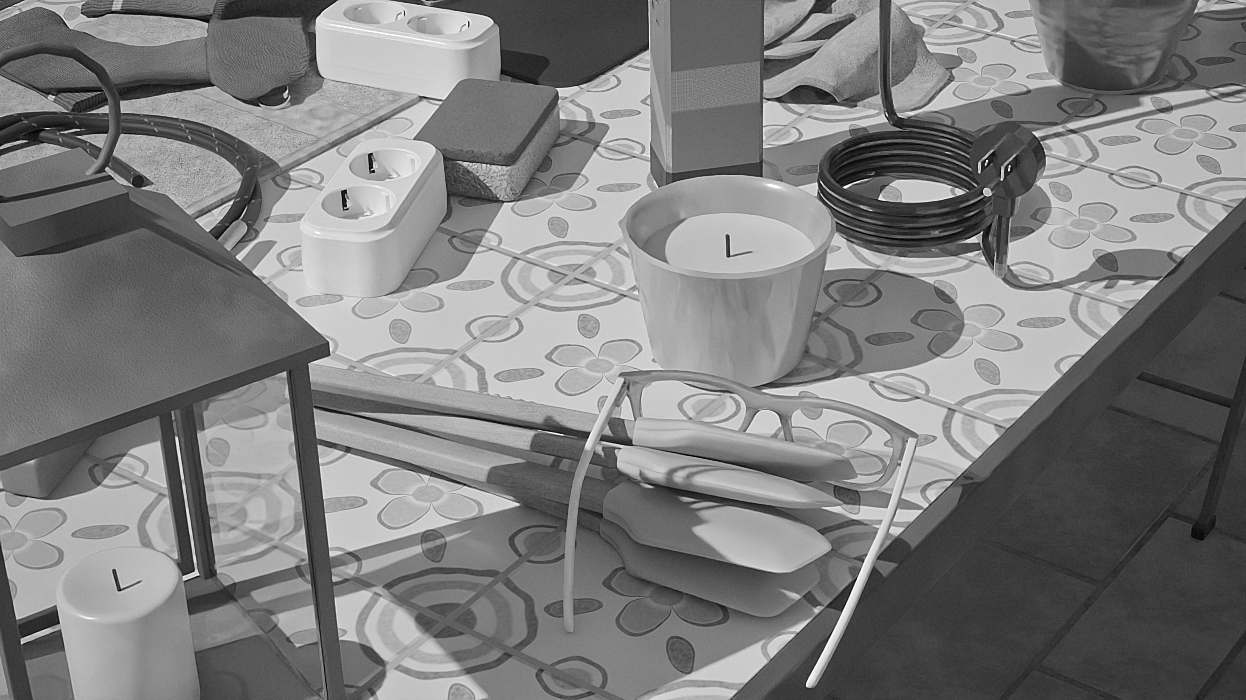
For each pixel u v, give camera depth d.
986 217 1.281
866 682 2.100
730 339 1.134
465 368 1.185
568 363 1.187
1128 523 2.298
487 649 0.990
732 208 1.198
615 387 1.073
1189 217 1.304
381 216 1.244
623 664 0.979
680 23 1.270
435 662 0.983
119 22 1.567
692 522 1.006
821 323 1.215
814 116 1.427
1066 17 1.409
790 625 0.999
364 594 1.025
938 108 1.432
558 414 1.069
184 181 1.363
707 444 1.041
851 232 1.276
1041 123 1.411
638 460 1.035
